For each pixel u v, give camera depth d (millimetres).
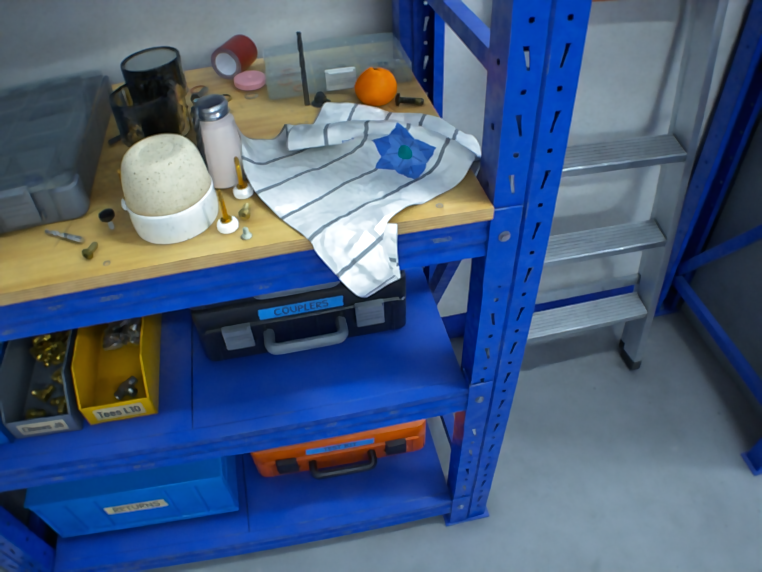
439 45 981
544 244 724
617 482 1343
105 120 827
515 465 1394
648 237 1304
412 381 932
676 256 1540
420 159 713
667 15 1100
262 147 744
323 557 1254
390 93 812
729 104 1225
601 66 1159
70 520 1126
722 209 1549
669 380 1541
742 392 1487
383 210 642
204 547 1158
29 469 840
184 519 1190
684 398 1496
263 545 1190
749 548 1199
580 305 1447
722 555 1195
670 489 1318
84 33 907
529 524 1286
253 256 635
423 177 698
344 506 1217
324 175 709
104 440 870
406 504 1215
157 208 602
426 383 928
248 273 660
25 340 956
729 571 1168
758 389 1325
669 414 1465
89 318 654
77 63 939
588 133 1275
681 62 1132
